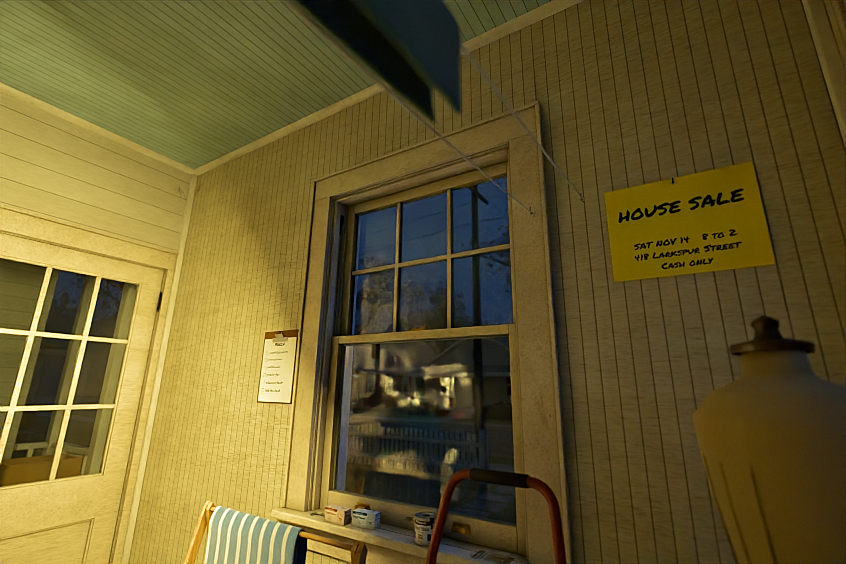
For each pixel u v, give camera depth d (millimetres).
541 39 1490
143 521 2101
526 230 1325
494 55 1589
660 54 1246
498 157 1520
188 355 2238
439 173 1639
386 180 1735
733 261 1021
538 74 1462
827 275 927
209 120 2160
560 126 1368
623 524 1021
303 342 1755
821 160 981
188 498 1952
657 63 1245
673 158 1158
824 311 916
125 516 2108
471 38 1631
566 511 1069
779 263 978
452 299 1565
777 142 1036
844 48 963
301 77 1850
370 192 1807
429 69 403
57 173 2066
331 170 1955
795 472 558
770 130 1050
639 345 1094
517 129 1432
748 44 1124
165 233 2477
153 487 2124
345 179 1856
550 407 1159
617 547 1017
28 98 1988
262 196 2215
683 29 1227
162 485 2087
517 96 1488
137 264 2334
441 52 430
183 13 1539
